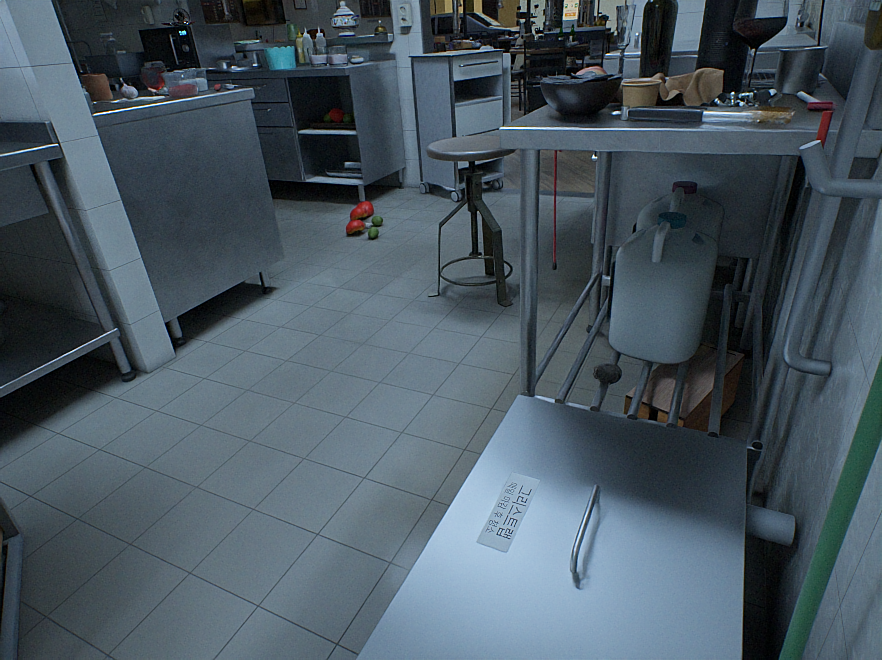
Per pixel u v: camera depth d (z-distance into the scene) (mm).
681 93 1084
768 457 1342
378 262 2810
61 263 1915
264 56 3861
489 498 905
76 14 4780
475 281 2523
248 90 2195
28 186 1615
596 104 1074
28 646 1105
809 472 912
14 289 2156
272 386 1871
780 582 978
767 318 1874
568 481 926
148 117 1843
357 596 1153
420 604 747
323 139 3910
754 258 1793
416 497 1385
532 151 1069
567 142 1009
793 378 1203
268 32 9517
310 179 3821
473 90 3752
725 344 1471
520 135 1041
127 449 1627
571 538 825
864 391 703
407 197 3859
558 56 5558
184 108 1955
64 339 1836
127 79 4066
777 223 1614
